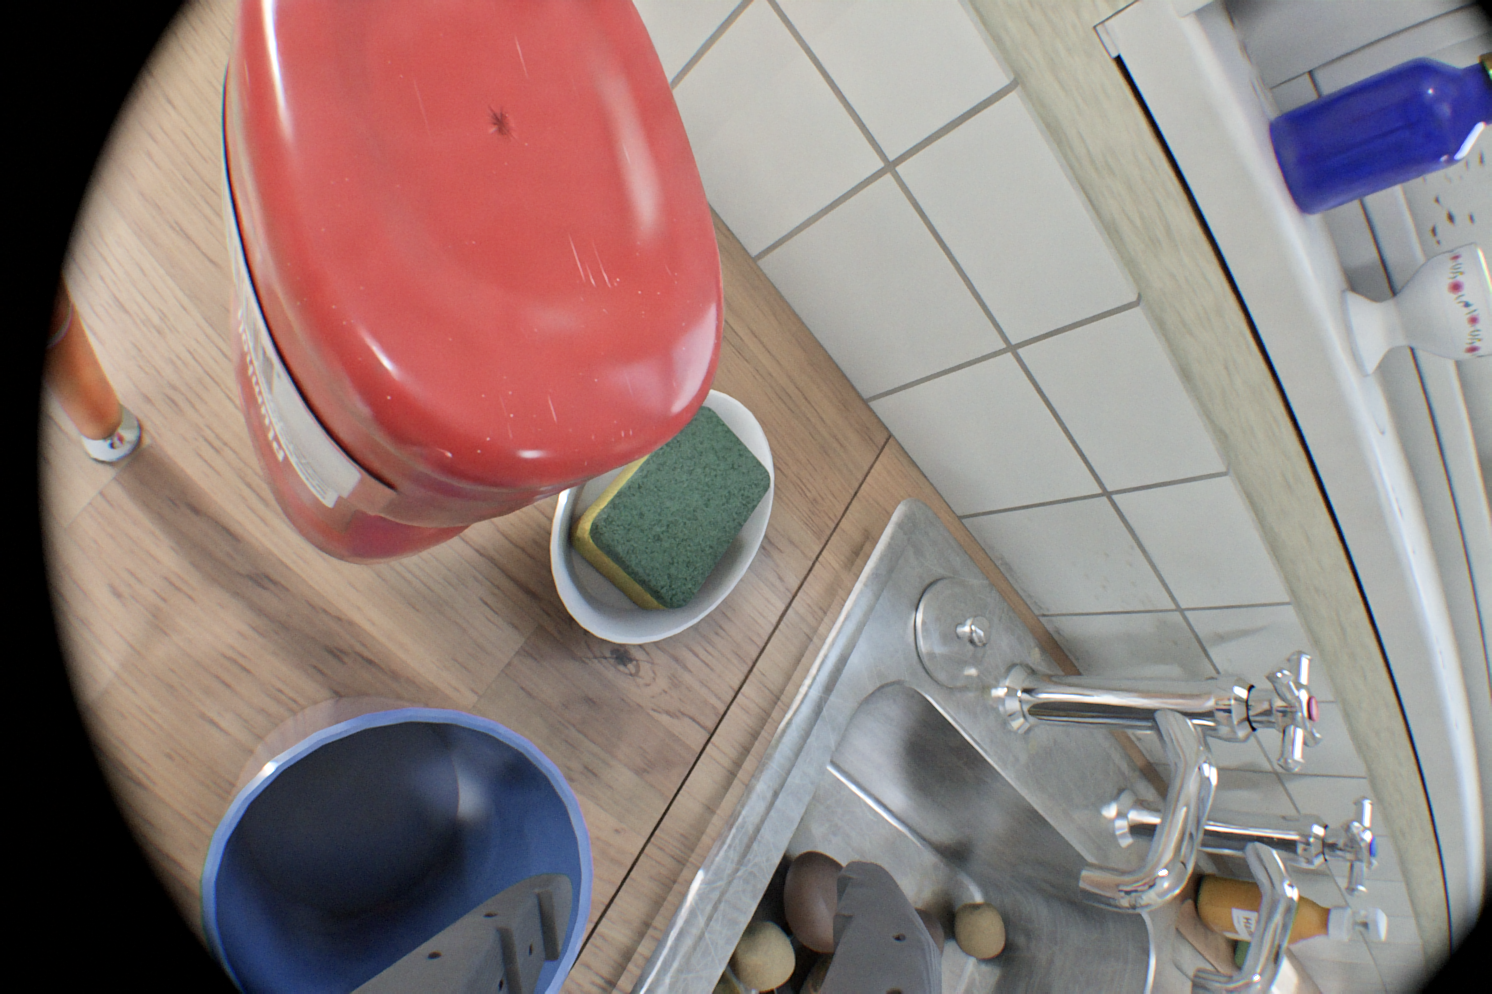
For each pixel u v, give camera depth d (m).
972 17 0.250
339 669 0.224
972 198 0.301
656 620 0.290
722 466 0.303
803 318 0.400
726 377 0.359
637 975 0.268
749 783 0.322
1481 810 0.556
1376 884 0.561
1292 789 0.512
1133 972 0.541
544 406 0.066
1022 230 0.300
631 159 0.079
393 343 0.058
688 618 0.294
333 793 0.210
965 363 0.368
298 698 0.213
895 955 0.074
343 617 0.228
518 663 0.265
